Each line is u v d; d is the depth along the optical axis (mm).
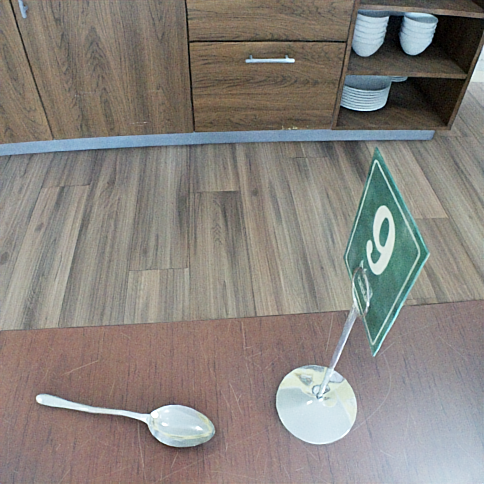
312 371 314
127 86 1478
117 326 340
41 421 287
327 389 301
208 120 1619
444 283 1330
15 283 1283
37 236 1415
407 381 315
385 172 161
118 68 1423
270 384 312
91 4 1249
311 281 1321
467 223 1517
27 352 322
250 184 1618
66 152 1731
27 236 1414
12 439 277
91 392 303
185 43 1382
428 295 1297
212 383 311
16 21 1260
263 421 293
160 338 334
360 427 292
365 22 1471
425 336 341
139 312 1229
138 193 1569
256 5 1307
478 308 361
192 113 1610
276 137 1795
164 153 1735
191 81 1509
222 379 313
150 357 323
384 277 169
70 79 1431
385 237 165
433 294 1300
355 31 1523
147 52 1391
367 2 1344
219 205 1537
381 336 174
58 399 294
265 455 278
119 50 1375
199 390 307
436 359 328
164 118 1593
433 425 293
